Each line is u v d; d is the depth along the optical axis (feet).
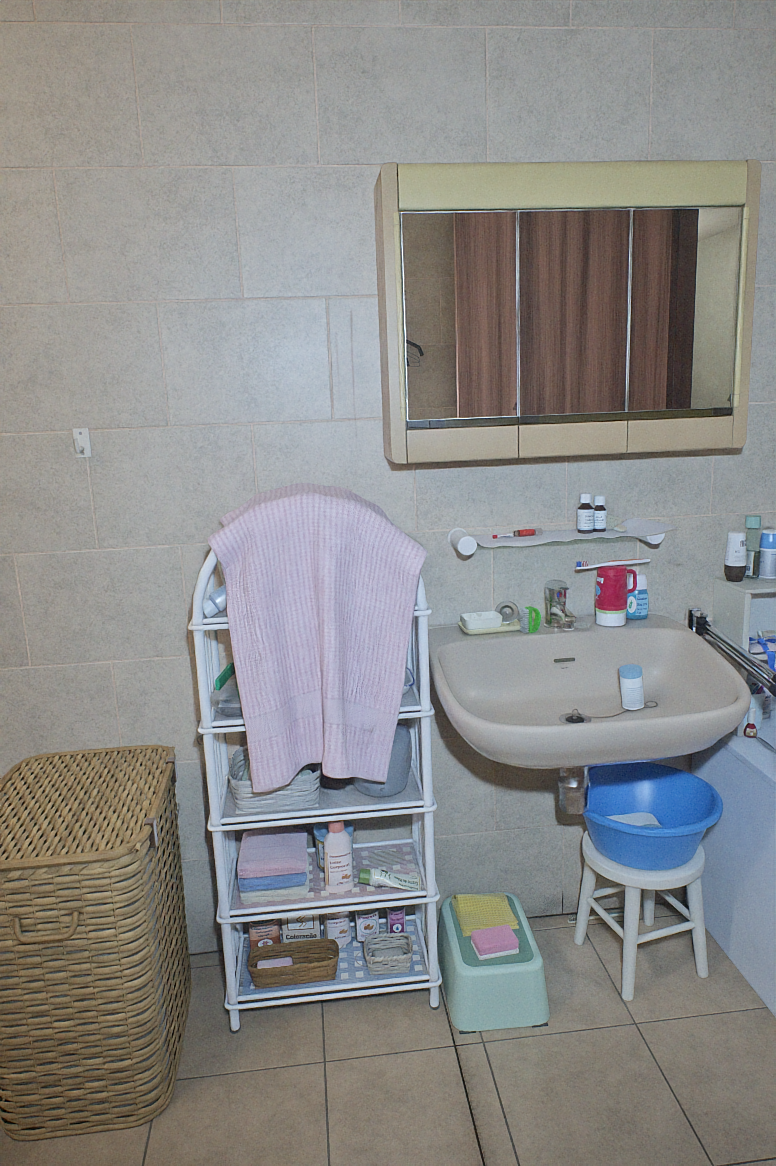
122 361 5.481
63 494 5.619
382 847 6.221
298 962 5.942
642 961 6.196
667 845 5.535
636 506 6.113
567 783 5.541
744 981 5.946
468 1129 4.831
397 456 5.353
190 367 5.538
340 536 4.922
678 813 6.201
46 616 5.783
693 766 6.585
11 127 5.113
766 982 5.680
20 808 5.043
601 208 5.204
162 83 5.157
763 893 5.647
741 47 5.509
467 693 5.713
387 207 5.021
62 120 5.137
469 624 5.873
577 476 6.011
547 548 6.102
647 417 5.551
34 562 5.694
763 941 5.686
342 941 6.133
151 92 5.161
